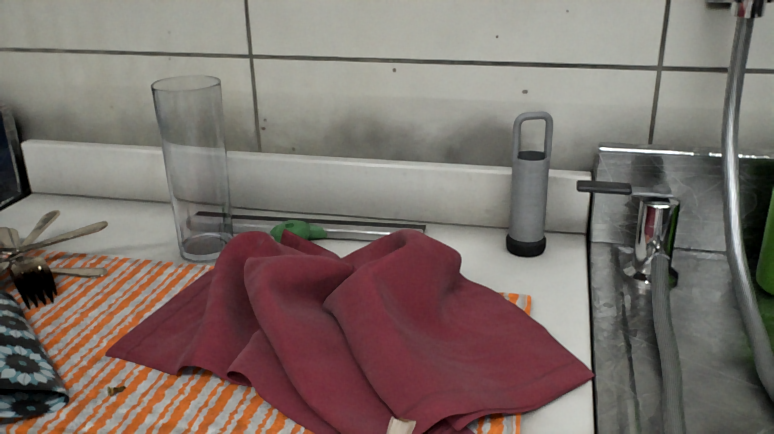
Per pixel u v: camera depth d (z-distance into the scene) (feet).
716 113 2.220
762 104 2.181
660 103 2.245
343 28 2.372
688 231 2.246
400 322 1.652
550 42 2.245
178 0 2.459
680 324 1.902
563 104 2.310
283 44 2.438
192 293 1.985
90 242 2.347
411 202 2.422
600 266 2.178
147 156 2.579
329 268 1.814
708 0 2.080
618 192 2.030
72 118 2.735
